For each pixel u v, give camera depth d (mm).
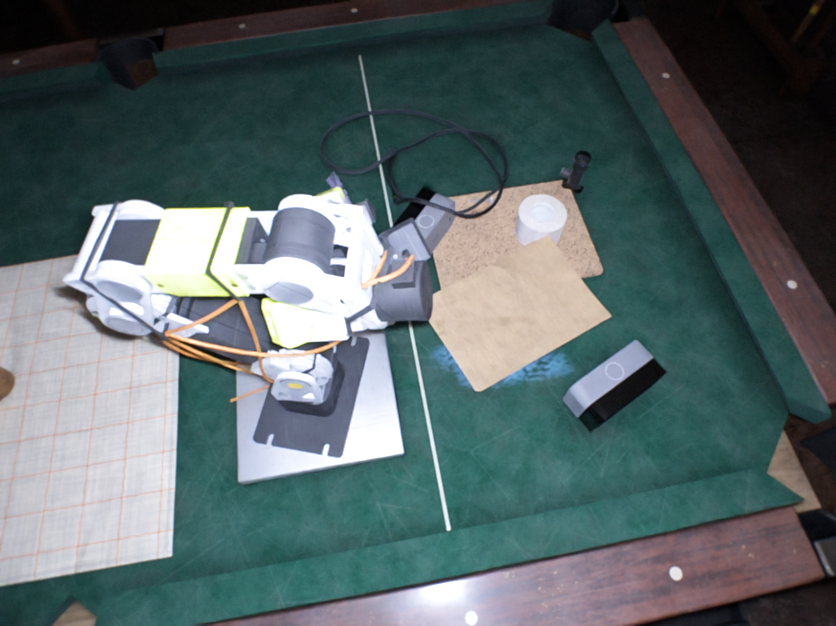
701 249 867
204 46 1094
